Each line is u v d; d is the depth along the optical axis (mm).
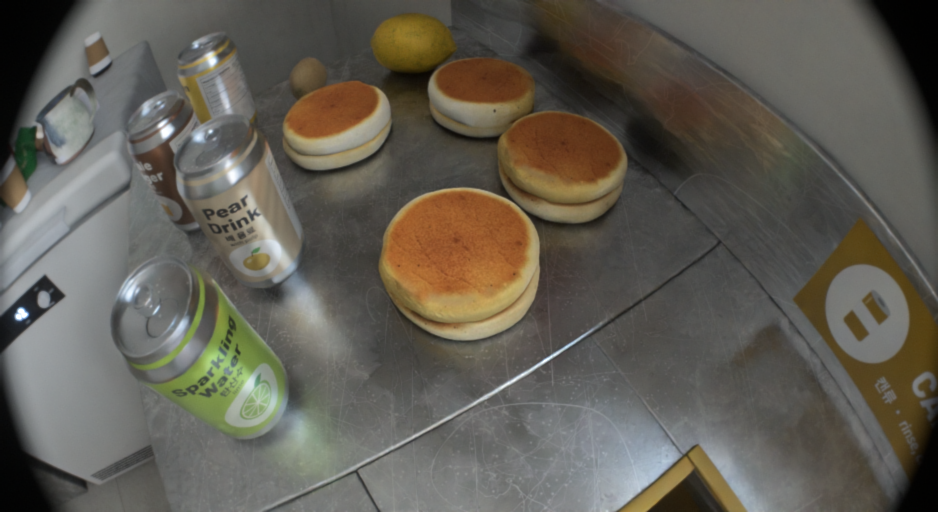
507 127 386
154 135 247
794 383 256
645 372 269
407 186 361
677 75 288
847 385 240
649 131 347
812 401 246
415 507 225
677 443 241
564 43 381
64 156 413
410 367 274
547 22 384
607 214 344
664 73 298
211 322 169
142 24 748
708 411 251
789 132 222
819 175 214
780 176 246
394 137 399
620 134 383
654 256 321
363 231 335
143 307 158
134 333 152
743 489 218
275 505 220
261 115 435
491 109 367
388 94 442
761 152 253
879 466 204
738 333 282
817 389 251
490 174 368
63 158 414
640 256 321
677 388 262
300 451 241
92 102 418
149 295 161
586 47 359
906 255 164
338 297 302
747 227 296
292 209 286
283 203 268
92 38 549
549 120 353
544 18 384
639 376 268
